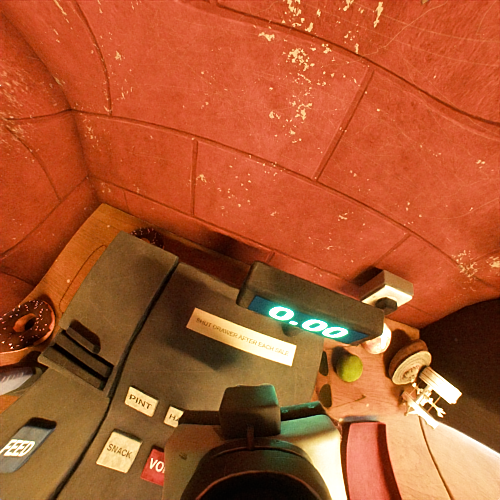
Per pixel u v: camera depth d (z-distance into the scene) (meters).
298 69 0.209
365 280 0.475
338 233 0.396
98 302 0.244
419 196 0.279
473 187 0.219
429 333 0.521
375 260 0.417
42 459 0.170
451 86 0.159
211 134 0.318
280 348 0.281
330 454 0.075
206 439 0.084
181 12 0.177
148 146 0.367
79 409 0.190
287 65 0.208
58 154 0.346
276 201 0.385
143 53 0.221
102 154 0.413
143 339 0.244
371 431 0.362
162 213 0.516
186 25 0.185
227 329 0.280
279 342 0.286
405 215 0.314
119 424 0.191
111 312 0.243
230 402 0.099
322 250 0.445
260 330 0.290
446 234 0.301
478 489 0.363
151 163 0.399
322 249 0.442
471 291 0.371
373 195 0.312
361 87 0.199
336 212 0.361
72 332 0.195
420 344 0.434
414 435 0.376
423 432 0.387
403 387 0.446
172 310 0.276
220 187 0.399
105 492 0.172
